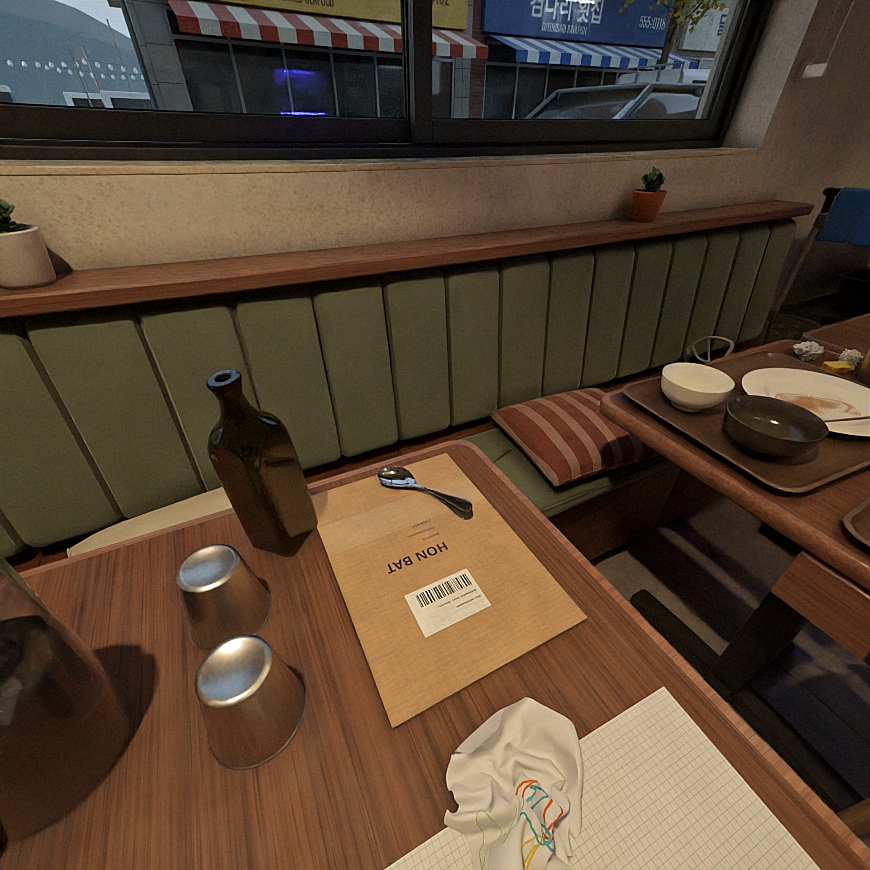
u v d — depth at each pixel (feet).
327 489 1.910
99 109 2.569
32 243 2.115
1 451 2.365
